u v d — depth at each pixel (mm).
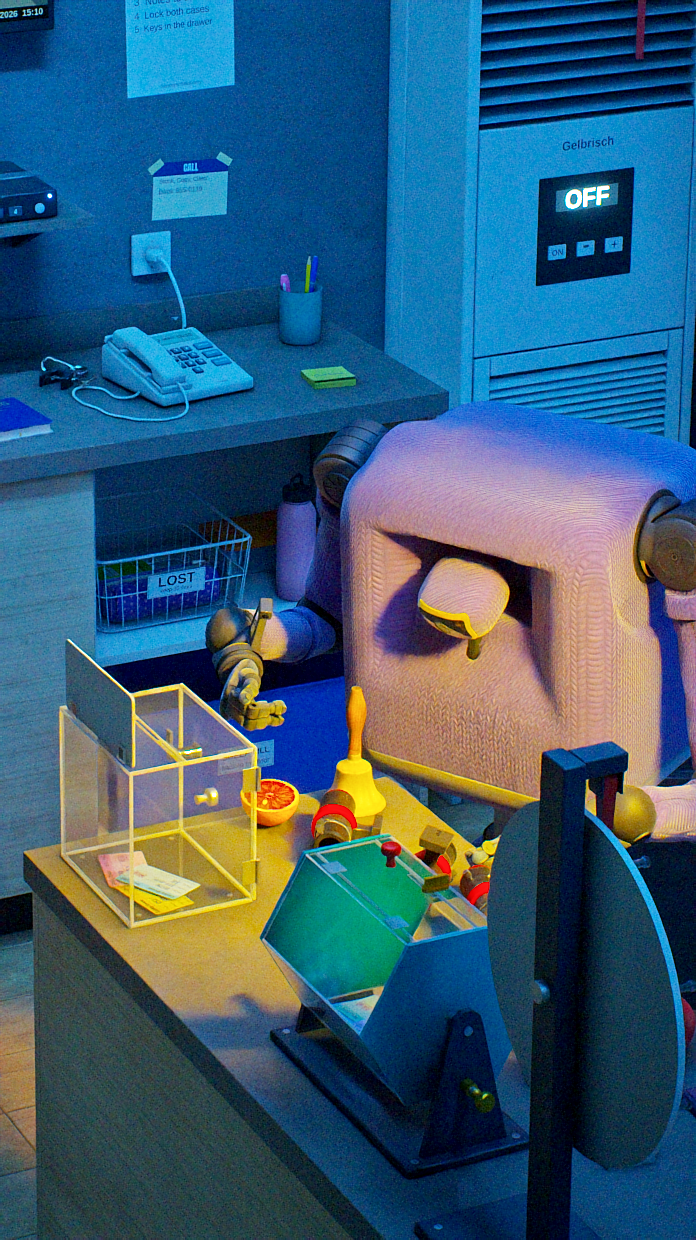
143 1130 4021
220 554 6307
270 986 3914
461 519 4376
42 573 5713
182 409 5849
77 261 6133
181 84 6116
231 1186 3799
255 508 6421
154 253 6152
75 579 5744
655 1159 3568
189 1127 3889
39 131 6028
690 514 4320
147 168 6142
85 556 5740
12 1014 5693
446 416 4627
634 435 4531
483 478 4416
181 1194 3938
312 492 6450
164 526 6345
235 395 5921
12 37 5955
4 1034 5629
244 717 4424
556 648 4347
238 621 4569
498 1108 3572
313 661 6363
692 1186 3519
